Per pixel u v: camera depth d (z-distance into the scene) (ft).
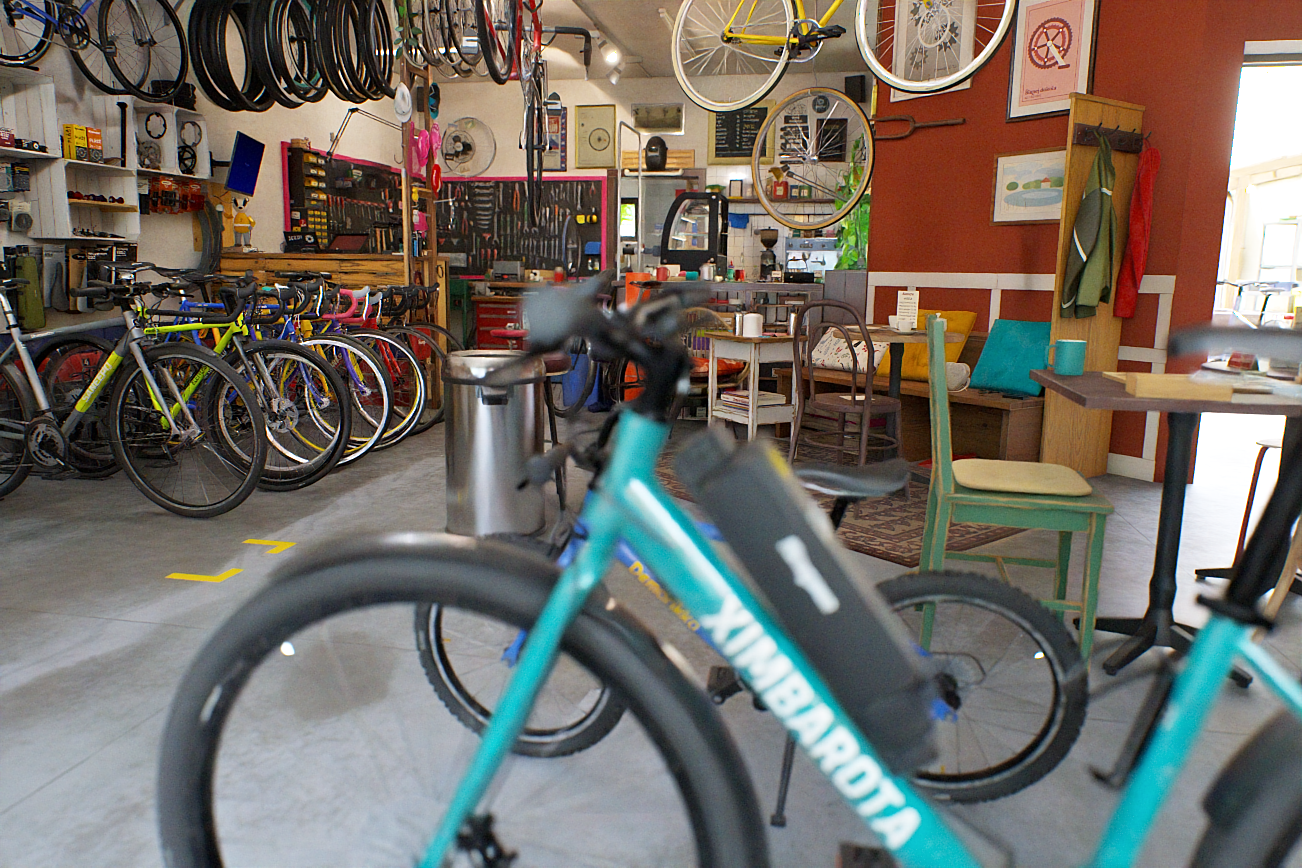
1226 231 32.883
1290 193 37.305
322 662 7.752
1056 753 5.494
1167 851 5.365
